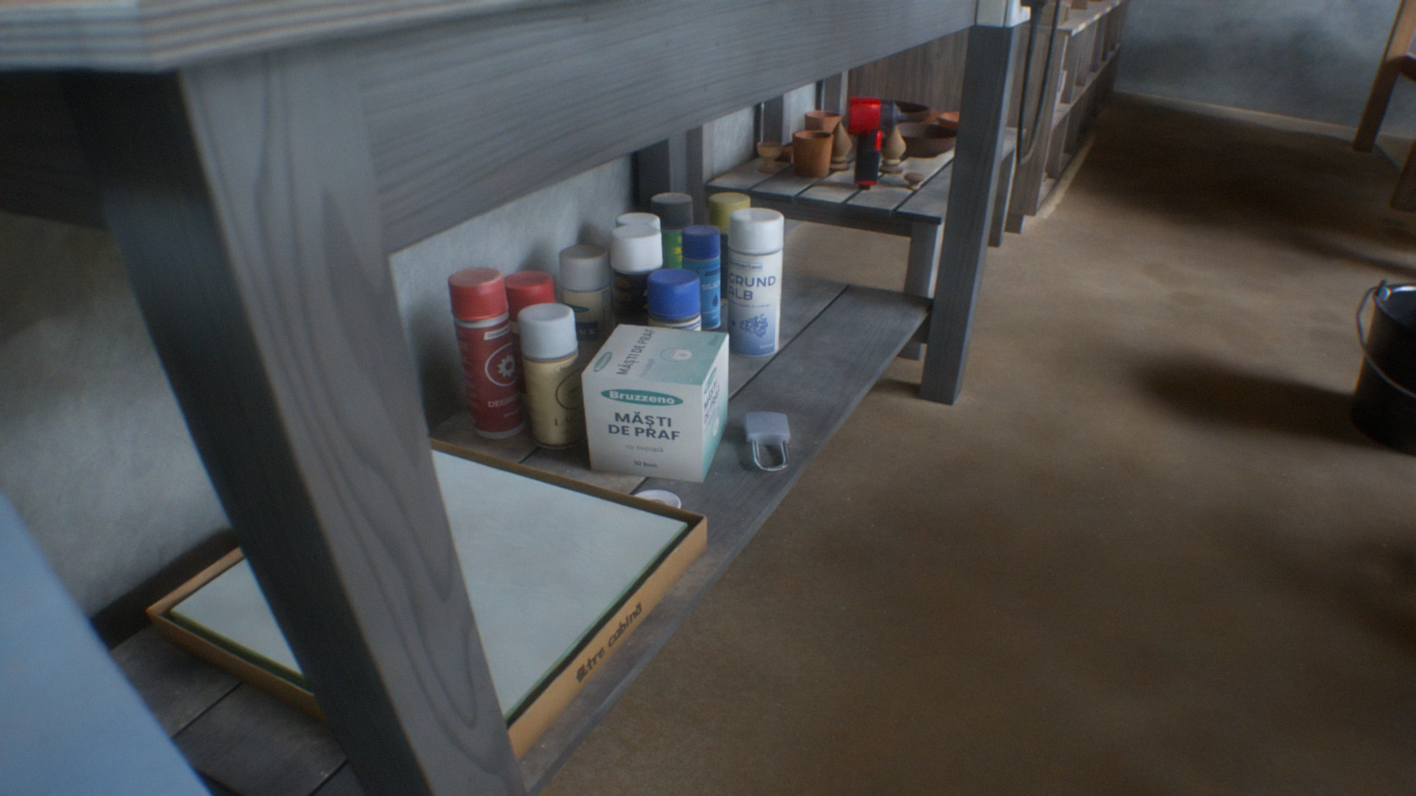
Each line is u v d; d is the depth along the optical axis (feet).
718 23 1.516
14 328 2.381
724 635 3.547
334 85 0.840
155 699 2.424
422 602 1.219
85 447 2.687
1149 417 5.012
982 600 3.706
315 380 0.939
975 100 4.116
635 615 2.707
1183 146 11.073
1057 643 3.468
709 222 4.681
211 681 2.499
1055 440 4.803
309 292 0.897
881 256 7.222
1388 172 10.379
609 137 1.332
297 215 0.853
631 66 1.323
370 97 0.907
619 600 2.687
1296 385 5.352
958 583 3.804
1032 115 7.067
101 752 0.715
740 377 4.169
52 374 2.525
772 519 4.217
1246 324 6.159
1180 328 6.082
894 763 2.974
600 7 1.207
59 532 2.671
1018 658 3.403
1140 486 4.413
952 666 3.377
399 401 1.070
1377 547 3.927
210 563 3.272
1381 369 4.579
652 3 1.317
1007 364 5.584
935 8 2.694
